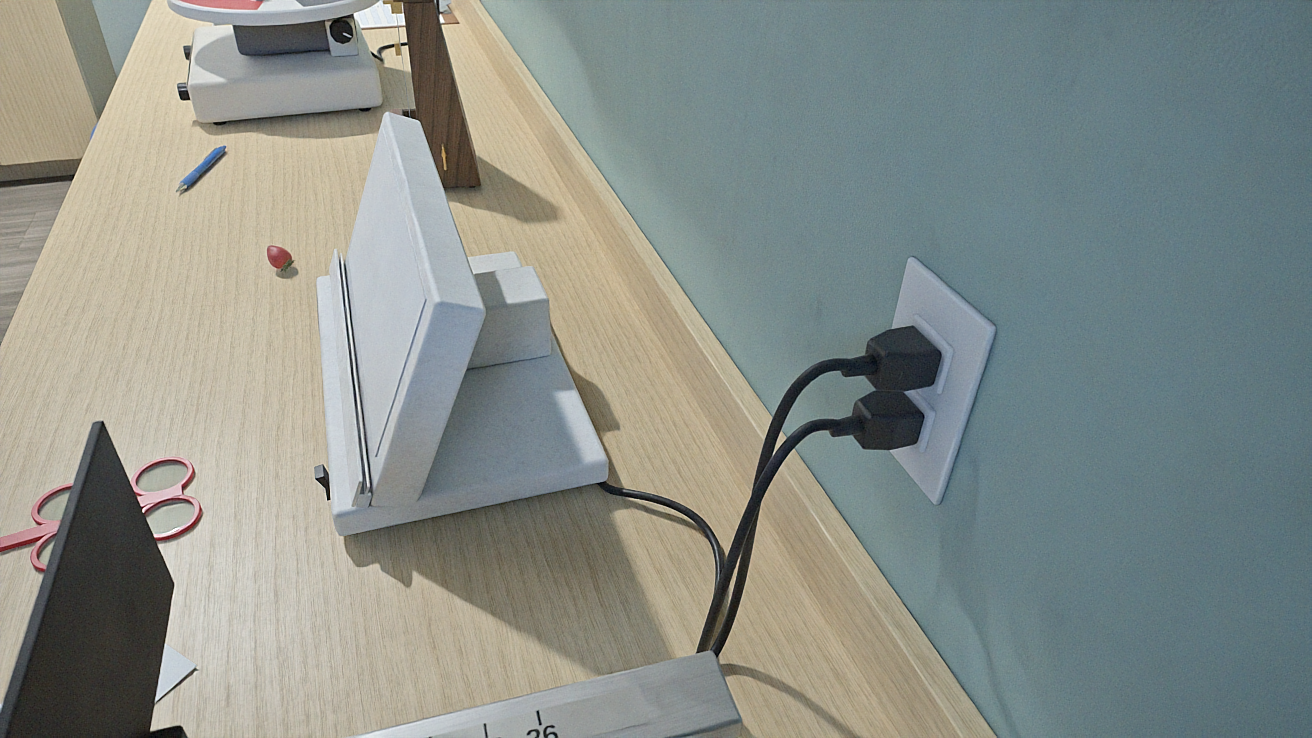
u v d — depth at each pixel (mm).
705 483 680
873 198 479
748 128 615
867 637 529
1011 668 432
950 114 406
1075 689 391
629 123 875
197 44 1324
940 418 445
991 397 412
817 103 519
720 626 572
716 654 543
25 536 612
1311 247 260
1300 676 287
